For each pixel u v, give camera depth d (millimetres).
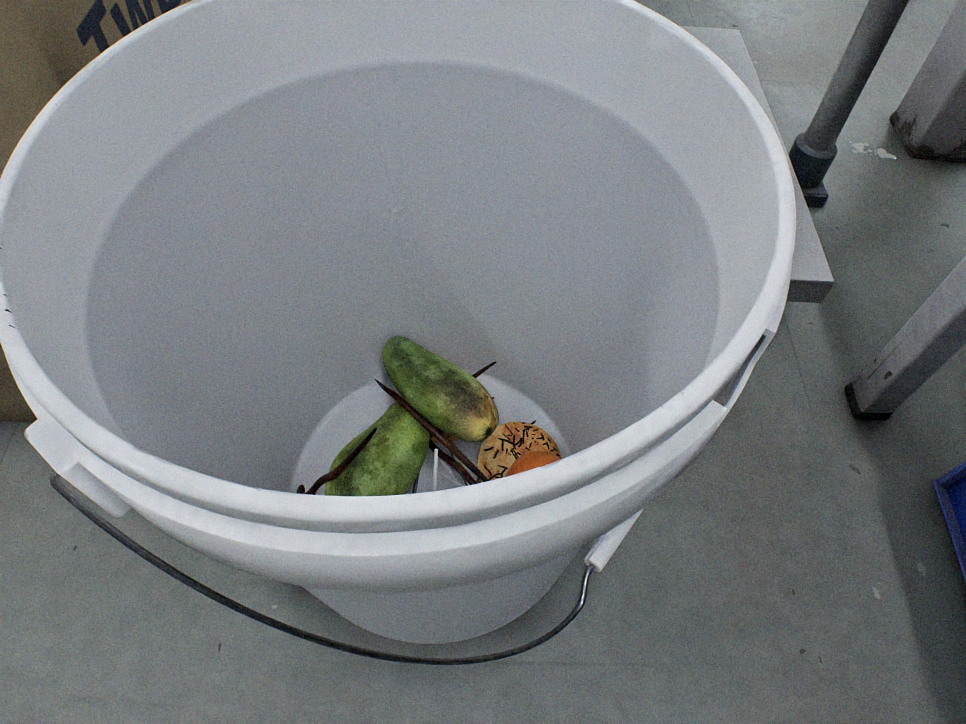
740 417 715
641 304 468
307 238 534
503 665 574
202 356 472
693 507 657
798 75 1079
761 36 1143
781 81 1066
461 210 552
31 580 601
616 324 514
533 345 648
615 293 502
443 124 487
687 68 352
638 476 228
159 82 367
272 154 462
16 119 370
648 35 366
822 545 637
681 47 350
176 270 429
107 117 343
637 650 582
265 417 588
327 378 667
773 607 604
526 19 409
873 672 571
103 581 604
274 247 515
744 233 316
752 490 668
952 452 694
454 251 592
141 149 373
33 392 220
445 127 489
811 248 699
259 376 564
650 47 369
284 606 597
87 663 563
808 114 1018
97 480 240
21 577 602
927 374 636
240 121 428
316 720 545
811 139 802
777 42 1134
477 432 613
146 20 448
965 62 840
